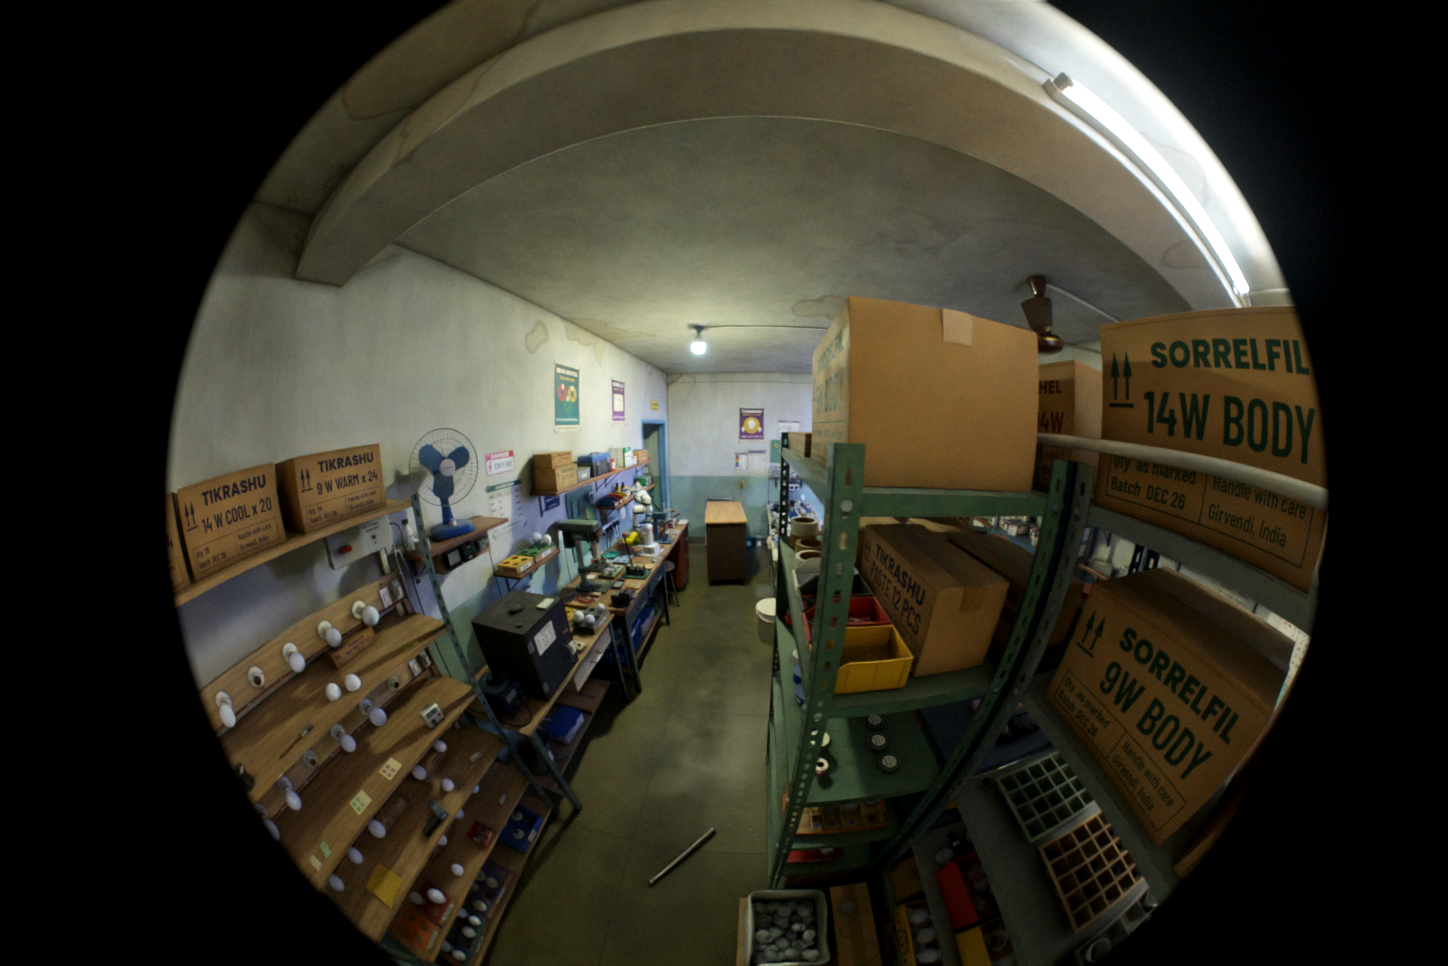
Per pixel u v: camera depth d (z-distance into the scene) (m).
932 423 0.397
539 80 0.166
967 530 0.916
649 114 0.327
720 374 4.995
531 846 0.811
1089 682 0.283
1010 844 0.301
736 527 3.931
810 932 0.495
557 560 2.190
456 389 1.171
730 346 3.328
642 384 3.933
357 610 0.545
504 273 1.168
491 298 1.268
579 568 2.233
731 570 4.051
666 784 1.464
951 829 0.572
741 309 2.180
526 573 1.542
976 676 0.477
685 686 2.351
